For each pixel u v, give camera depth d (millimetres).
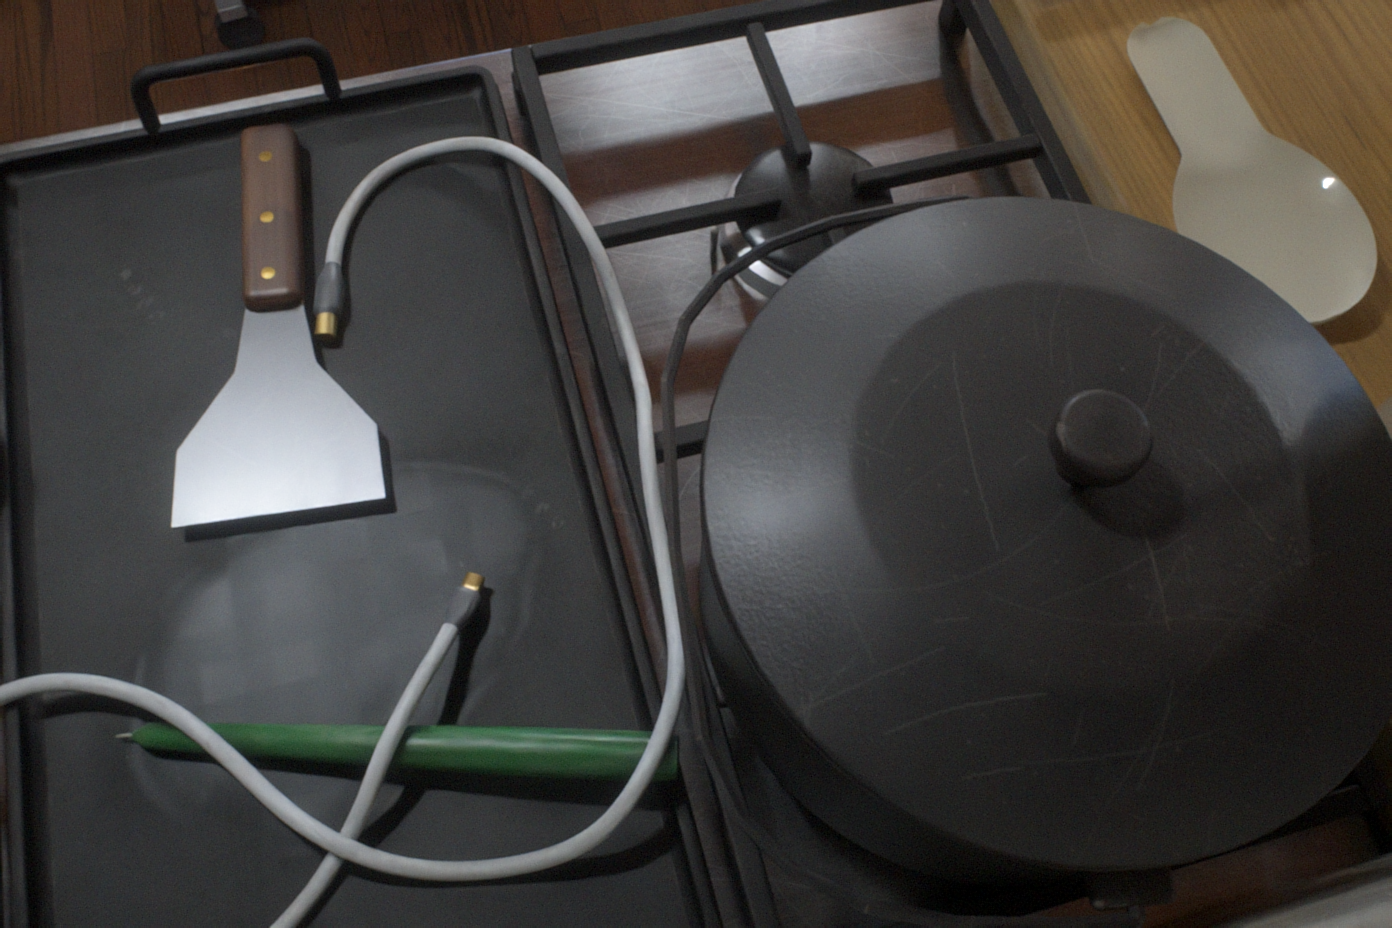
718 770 426
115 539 558
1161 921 533
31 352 599
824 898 534
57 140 700
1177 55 687
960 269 469
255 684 531
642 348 651
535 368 603
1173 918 534
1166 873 405
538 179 632
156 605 545
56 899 492
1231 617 407
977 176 706
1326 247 626
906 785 394
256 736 505
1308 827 514
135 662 534
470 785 515
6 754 505
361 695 530
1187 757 394
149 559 555
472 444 584
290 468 563
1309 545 421
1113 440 396
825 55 743
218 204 640
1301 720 402
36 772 511
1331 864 545
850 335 456
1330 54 700
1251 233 638
